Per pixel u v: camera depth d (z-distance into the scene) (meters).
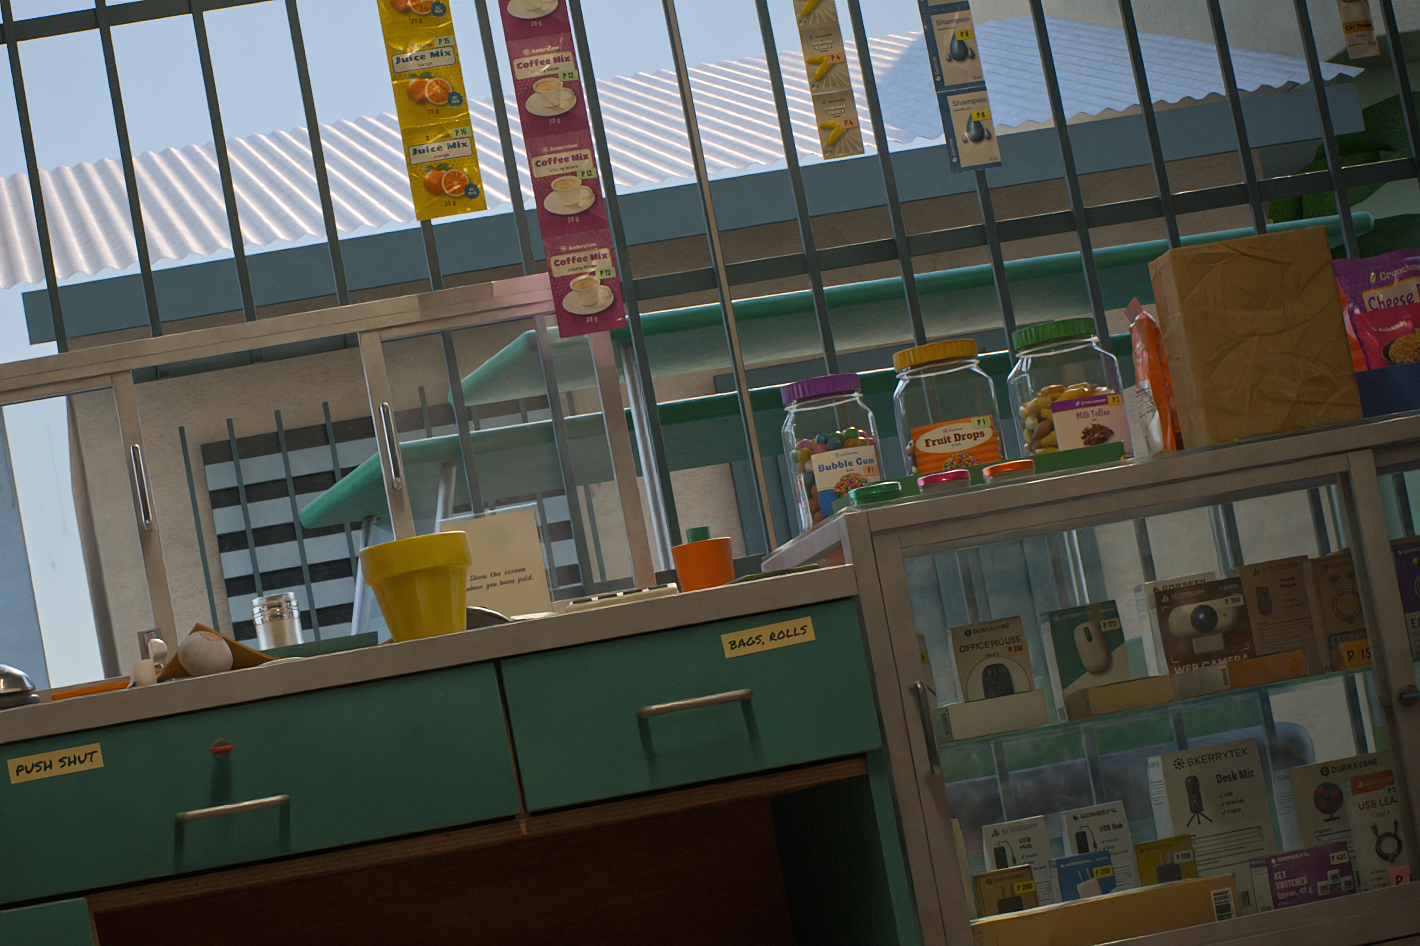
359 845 4.323
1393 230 11.489
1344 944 3.908
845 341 6.874
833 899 4.089
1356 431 3.956
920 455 4.313
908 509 3.909
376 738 3.747
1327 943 3.906
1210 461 3.940
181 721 3.732
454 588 3.831
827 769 3.800
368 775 3.743
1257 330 3.998
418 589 3.817
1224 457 3.941
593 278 4.340
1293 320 4.003
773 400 6.968
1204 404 3.986
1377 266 4.303
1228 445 3.988
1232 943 3.898
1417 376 4.145
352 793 3.740
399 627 3.833
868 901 3.906
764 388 6.973
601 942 4.336
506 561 4.287
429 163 4.336
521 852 4.337
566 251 4.342
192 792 3.727
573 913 4.336
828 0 4.393
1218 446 3.985
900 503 4.038
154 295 4.457
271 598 4.505
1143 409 4.124
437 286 4.486
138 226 4.463
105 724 3.720
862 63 4.552
